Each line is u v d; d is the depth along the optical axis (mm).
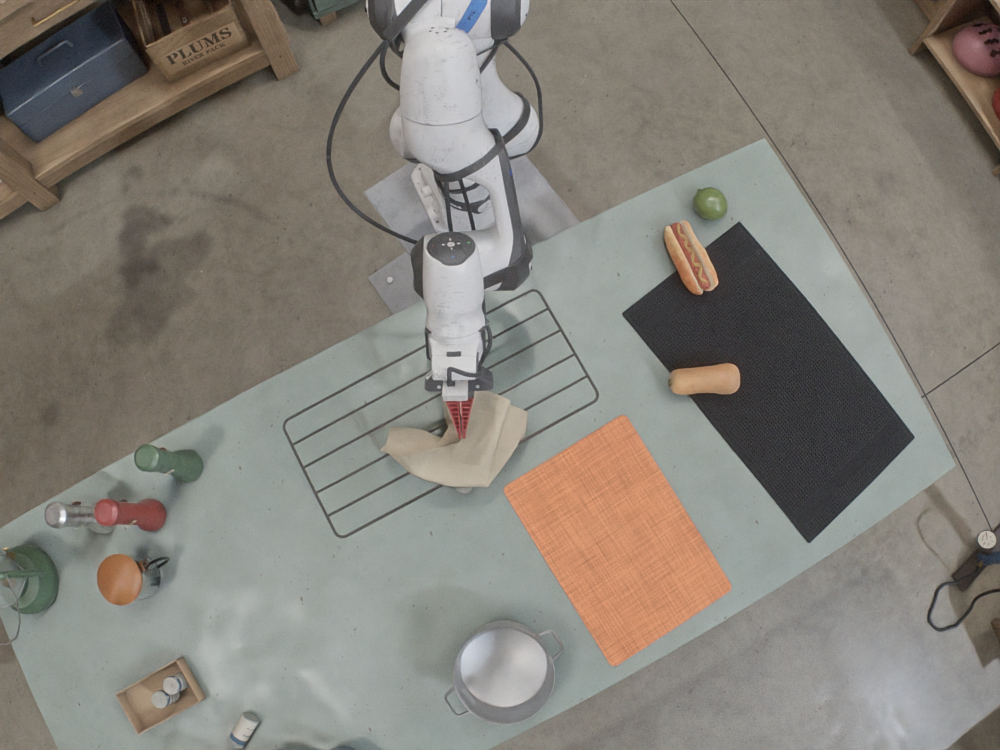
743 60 2388
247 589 1288
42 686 1232
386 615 1287
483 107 1141
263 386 1363
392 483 1334
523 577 1307
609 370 1384
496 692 1261
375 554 1308
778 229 1449
